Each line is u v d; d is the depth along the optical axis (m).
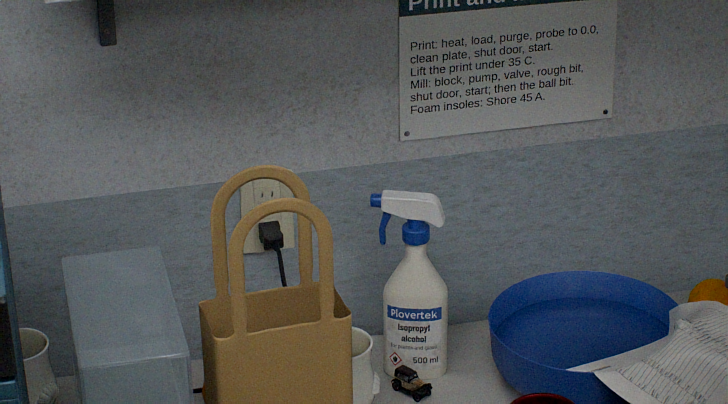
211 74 2.019
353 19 2.031
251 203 2.105
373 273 2.201
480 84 2.109
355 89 2.074
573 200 2.224
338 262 2.180
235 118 2.053
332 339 1.803
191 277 2.138
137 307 2.139
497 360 2.057
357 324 2.231
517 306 2.168
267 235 2.087
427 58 2.075
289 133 2.080
